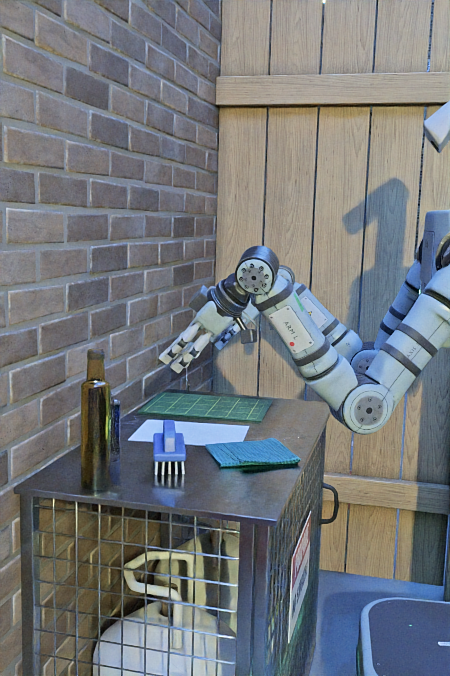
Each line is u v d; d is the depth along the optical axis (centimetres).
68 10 137.7
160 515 210.4
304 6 228.7
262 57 233.9
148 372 193.4
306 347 127.6
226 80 233.8
